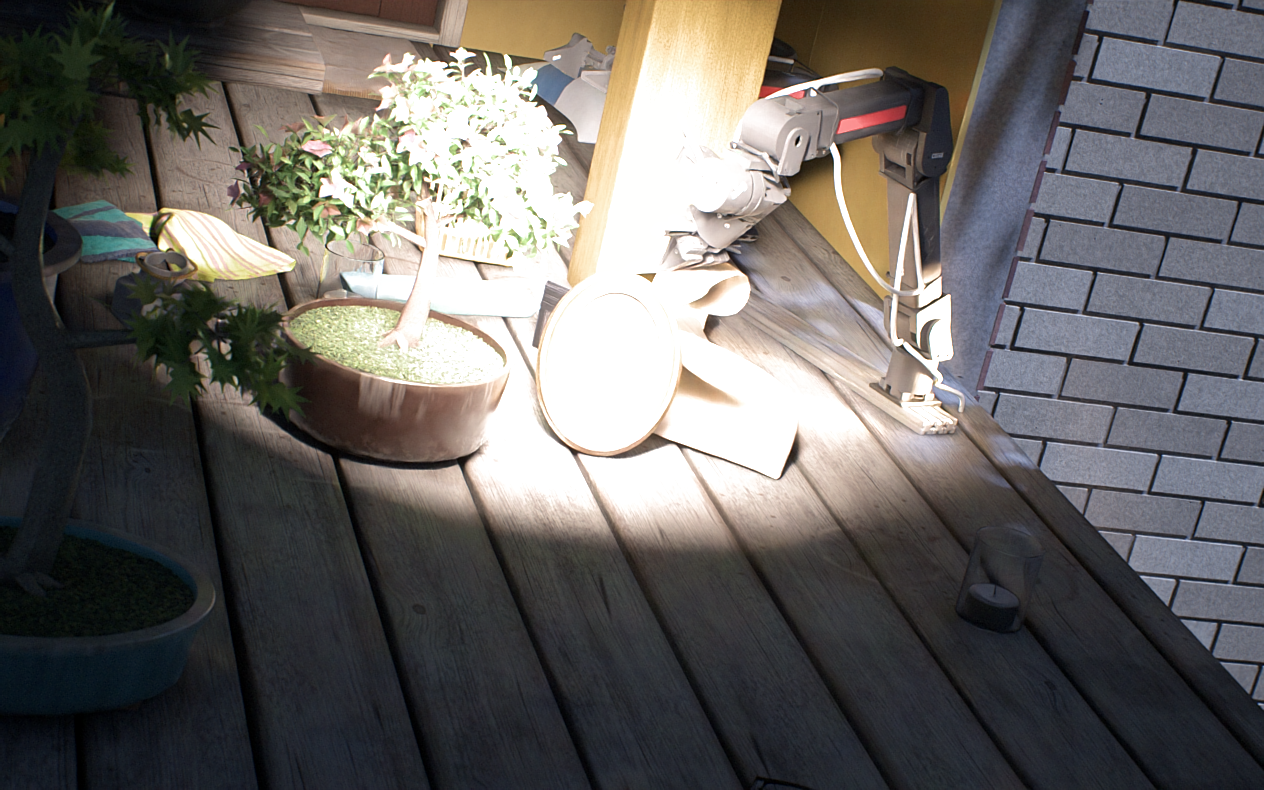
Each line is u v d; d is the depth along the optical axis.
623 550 2.574
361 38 4.412
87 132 1.984
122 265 3.039
